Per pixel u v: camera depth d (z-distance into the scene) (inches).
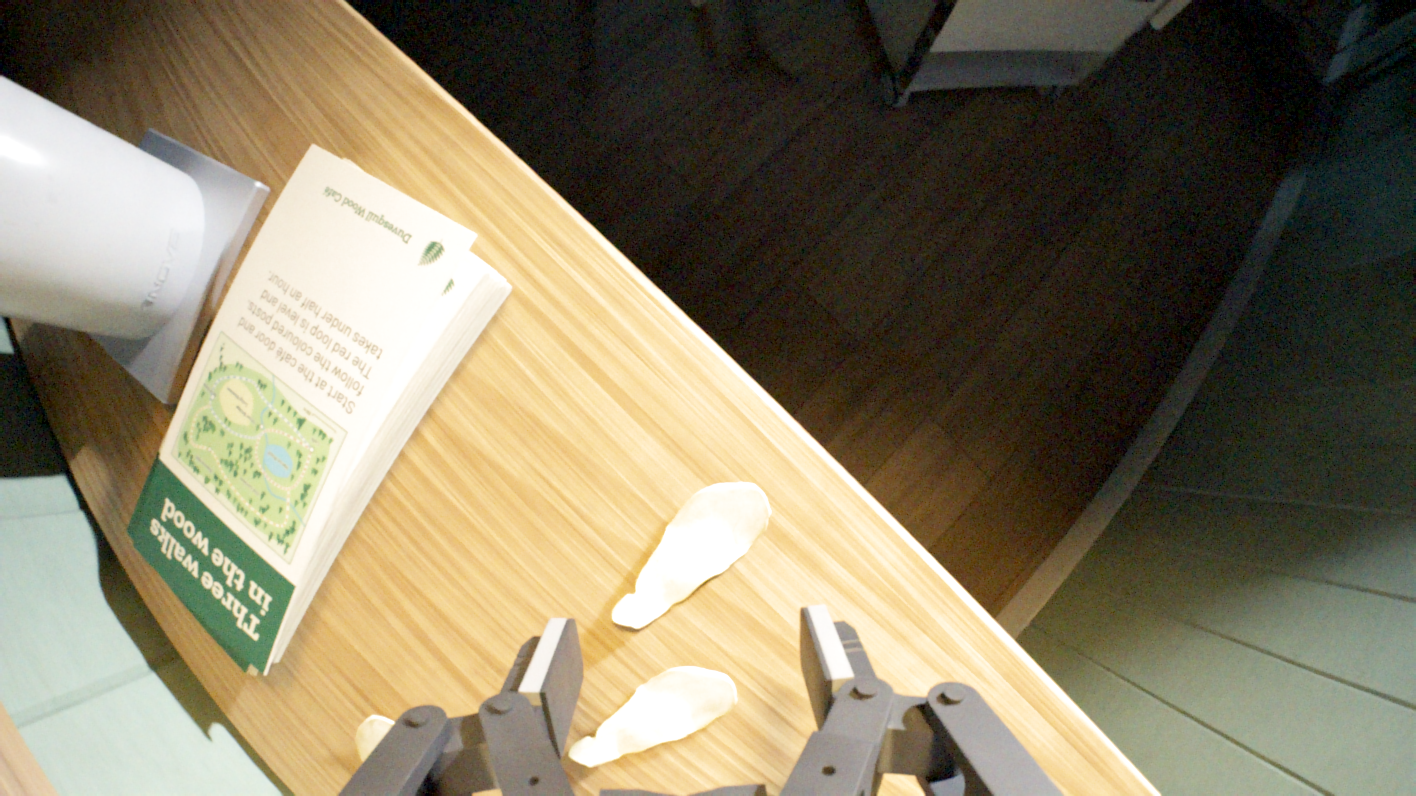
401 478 8.78
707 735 8.65
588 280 8.95
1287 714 15.42
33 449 8.19
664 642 8.71
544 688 4.88
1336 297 27.21
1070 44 32.29
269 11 9.17
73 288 6.01
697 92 41.46
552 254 8.96
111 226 6.28
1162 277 41.28
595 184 41.04
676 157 41.19
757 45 41.71
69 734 5.47
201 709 8.41
